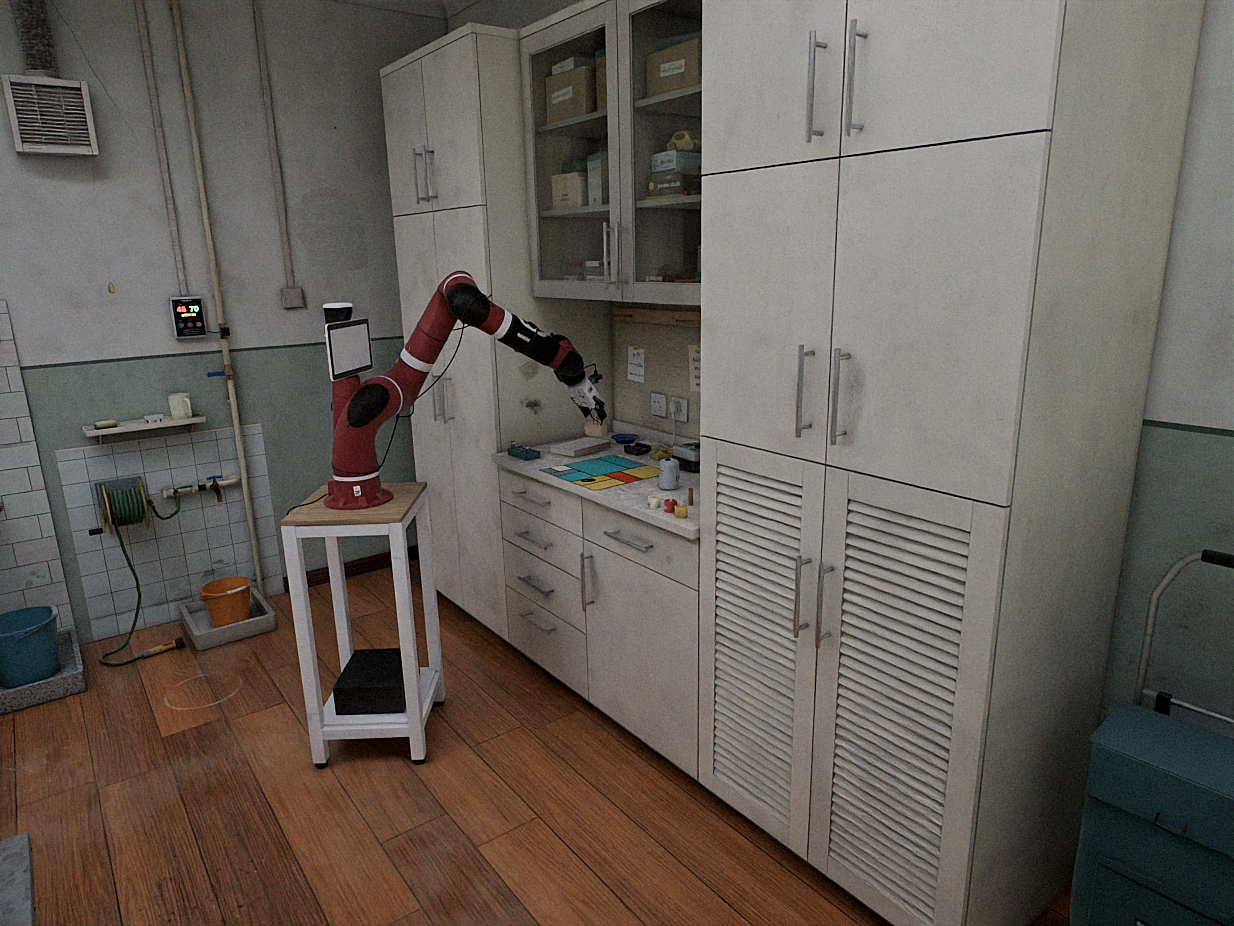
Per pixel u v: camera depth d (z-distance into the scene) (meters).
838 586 1.753
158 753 2.626
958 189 1.386
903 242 1.487
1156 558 1.745
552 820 2.271
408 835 2.225
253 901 2.008
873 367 1.585
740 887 2.016
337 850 2.175
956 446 1.471
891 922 1.795
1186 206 1.593
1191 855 1.475
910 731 1.675
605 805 2.328
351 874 2.089
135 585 3.477
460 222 2.876
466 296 2.294
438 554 3.580
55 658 3.071
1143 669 1.672
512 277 2.854
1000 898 1.742
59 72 2.994
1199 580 1.686
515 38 2.691
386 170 3.792
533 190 2.784
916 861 1.714
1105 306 1.501
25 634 2.936
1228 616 1.655
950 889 1.650
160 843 2.217
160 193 3.261
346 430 2.359
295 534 2.327
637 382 3.092
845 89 1.530
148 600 3.520
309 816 2.311
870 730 1.753
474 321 2.325
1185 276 1.614
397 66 3.073
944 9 1.352
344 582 2.757
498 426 2.937
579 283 2.657
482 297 2.323
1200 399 1.630
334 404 2.390
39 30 2.858
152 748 2.654
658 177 2.367
